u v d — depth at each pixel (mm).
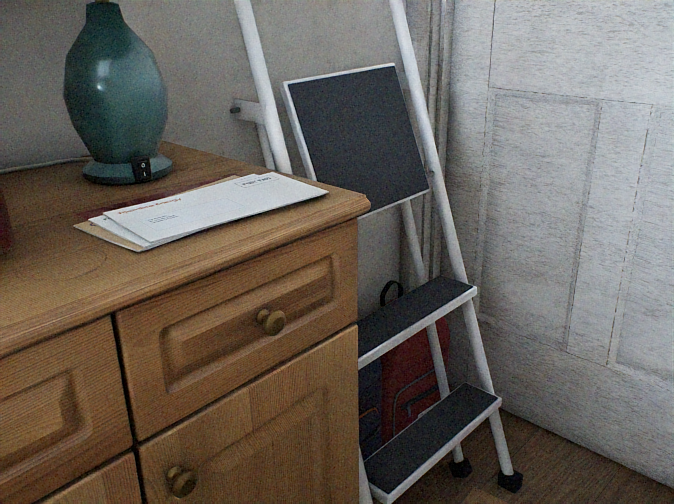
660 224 1248
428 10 1368
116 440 586
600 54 1226
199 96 1071
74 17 894
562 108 1315
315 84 1062
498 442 1382
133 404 591
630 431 1421
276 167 1006
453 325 1676
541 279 1461
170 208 695
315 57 1239
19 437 517
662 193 1230
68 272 566
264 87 981
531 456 1501
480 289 1594
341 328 792
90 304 522
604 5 1197
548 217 1403
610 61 1218
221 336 648
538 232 1431
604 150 1274
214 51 1070
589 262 1366
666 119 1191
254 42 970
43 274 563
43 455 542
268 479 763
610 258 1332
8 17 835
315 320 750
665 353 1319
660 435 1377
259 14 1118
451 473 1454
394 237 1587
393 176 1166
